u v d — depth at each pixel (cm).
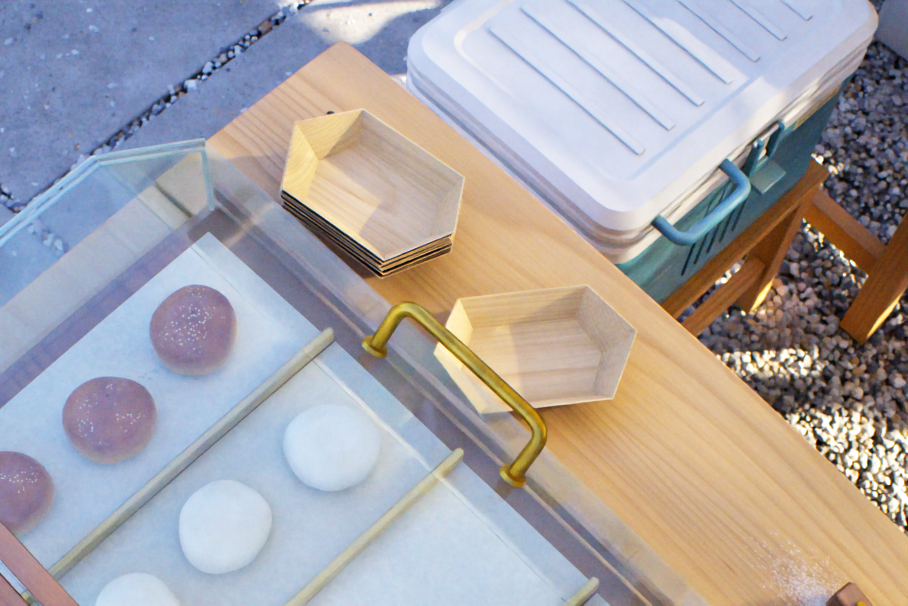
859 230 176.9
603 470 93.2
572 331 95.8
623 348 93.3
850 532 92.0
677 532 92.0
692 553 91.7
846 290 194.0
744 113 129.7
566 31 132.6
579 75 131.1
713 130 129.1
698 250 151.3
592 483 93.0
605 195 127.2
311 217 95.2
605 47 132.0
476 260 97.4
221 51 203.0
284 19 206.8
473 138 134.5
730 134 129.2
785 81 130.8
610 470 93.2
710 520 92.2
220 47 203.3
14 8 206.1
